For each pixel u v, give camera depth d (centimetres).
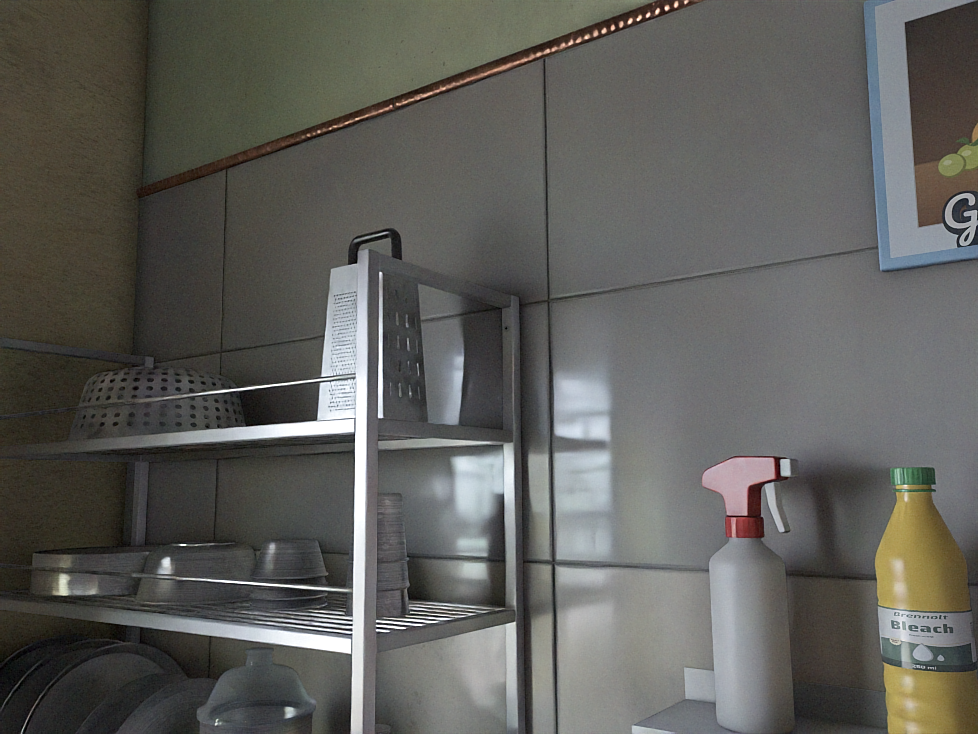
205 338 137.9
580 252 98.8
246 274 133.6
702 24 93.0
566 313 99.0
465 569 103.5
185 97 149.3
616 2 100.6
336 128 124.9
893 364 78.4
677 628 87.5
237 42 142.3
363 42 124.8
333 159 124.8
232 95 141.7
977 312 75.0
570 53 102.6
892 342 78.6
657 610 88.9
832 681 78.6
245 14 141.8
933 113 77.6
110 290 147.2
